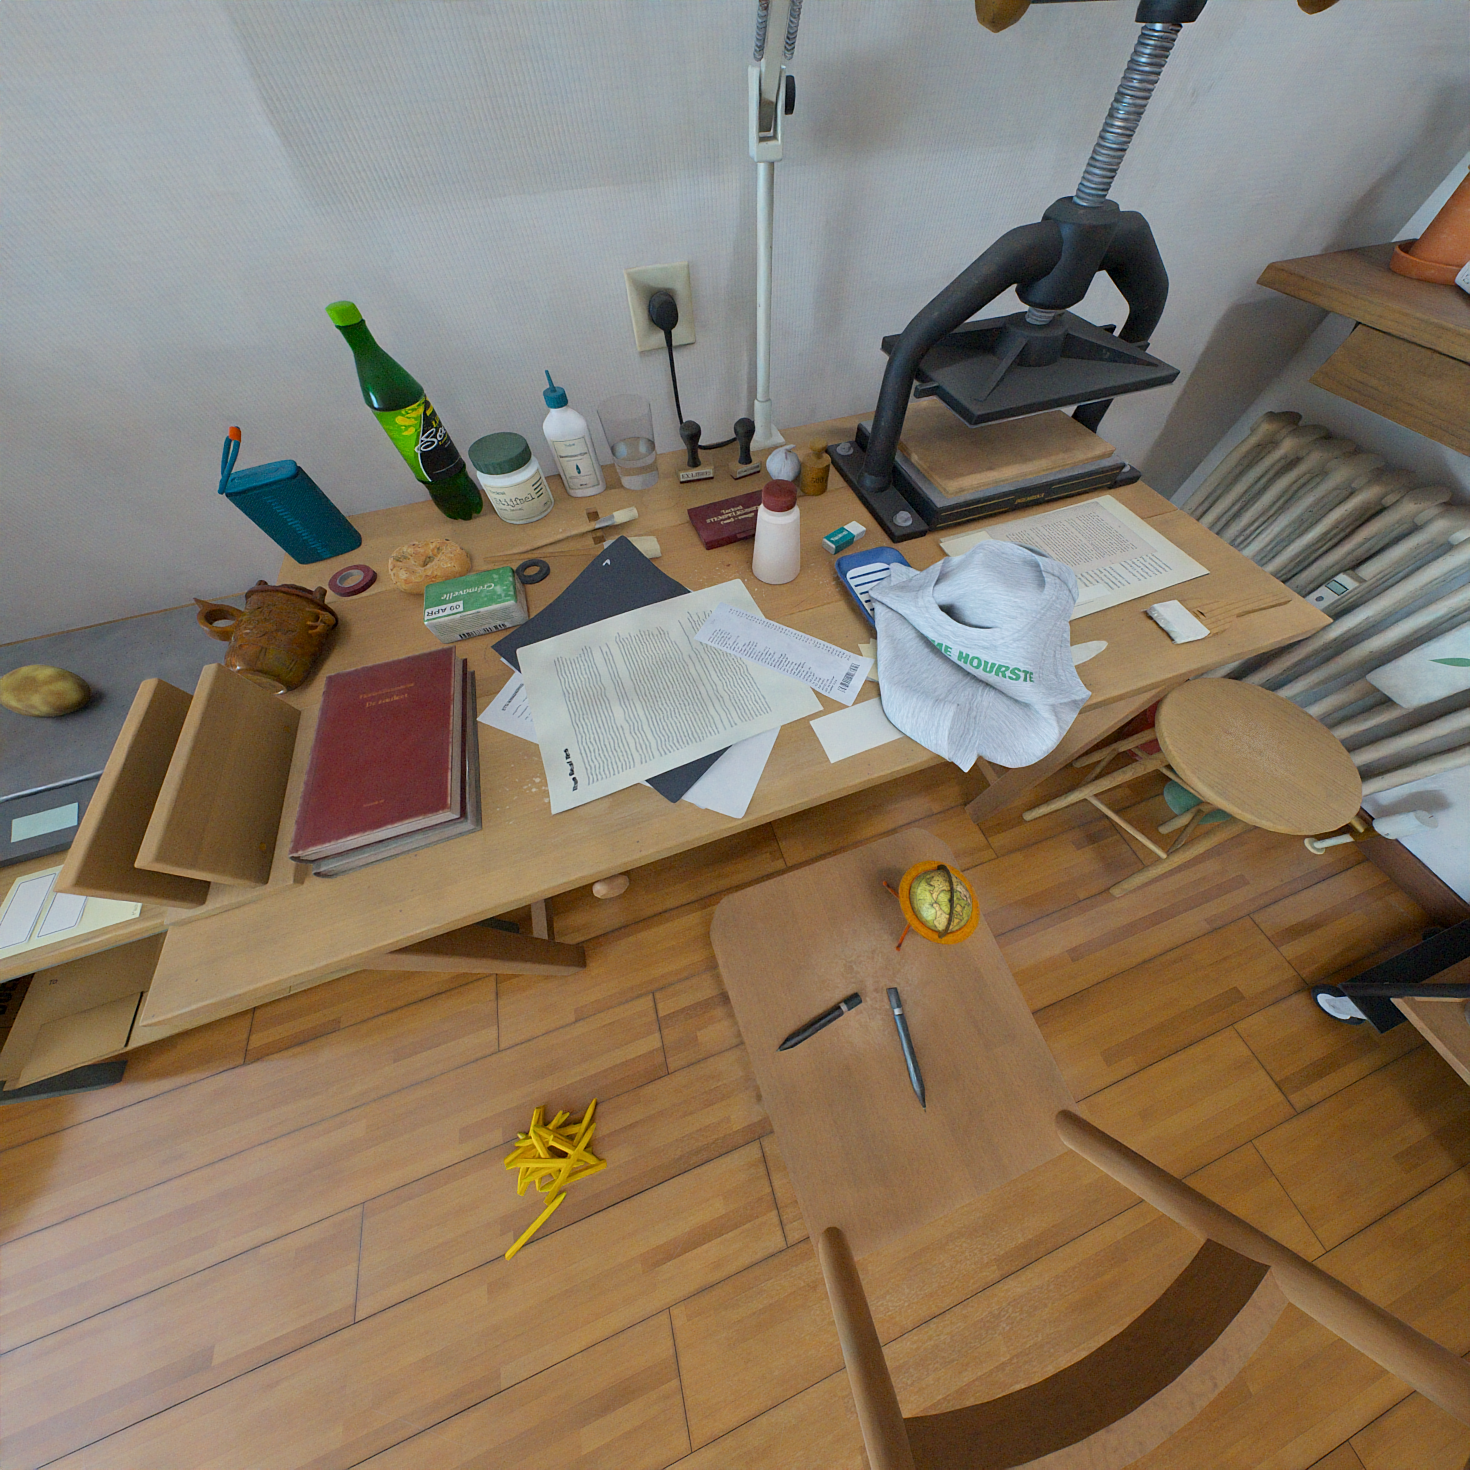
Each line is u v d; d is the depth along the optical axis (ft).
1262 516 3.437
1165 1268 2.542
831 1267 1.463
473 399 1.966
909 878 1.824
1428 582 2.714
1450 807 3.225
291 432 1.860
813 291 2.049
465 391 1.935
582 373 2.017
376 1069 3.069
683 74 1.460
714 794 1.353
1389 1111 2.871
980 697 1.471
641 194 1.641
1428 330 2.141
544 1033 3.158
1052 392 1.632
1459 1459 2.204
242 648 1.429
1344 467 2.910
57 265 1.373
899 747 1.432
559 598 1.763
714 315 2.002
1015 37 1.626
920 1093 1.776
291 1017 3.232
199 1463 2.258
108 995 2.692
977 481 1.869
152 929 1.471
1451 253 2.279
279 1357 2.433
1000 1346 2.408
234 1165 2.829
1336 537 3.223
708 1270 2.567
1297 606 1.715
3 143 1.200
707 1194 2.727
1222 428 3.728
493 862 1.266
